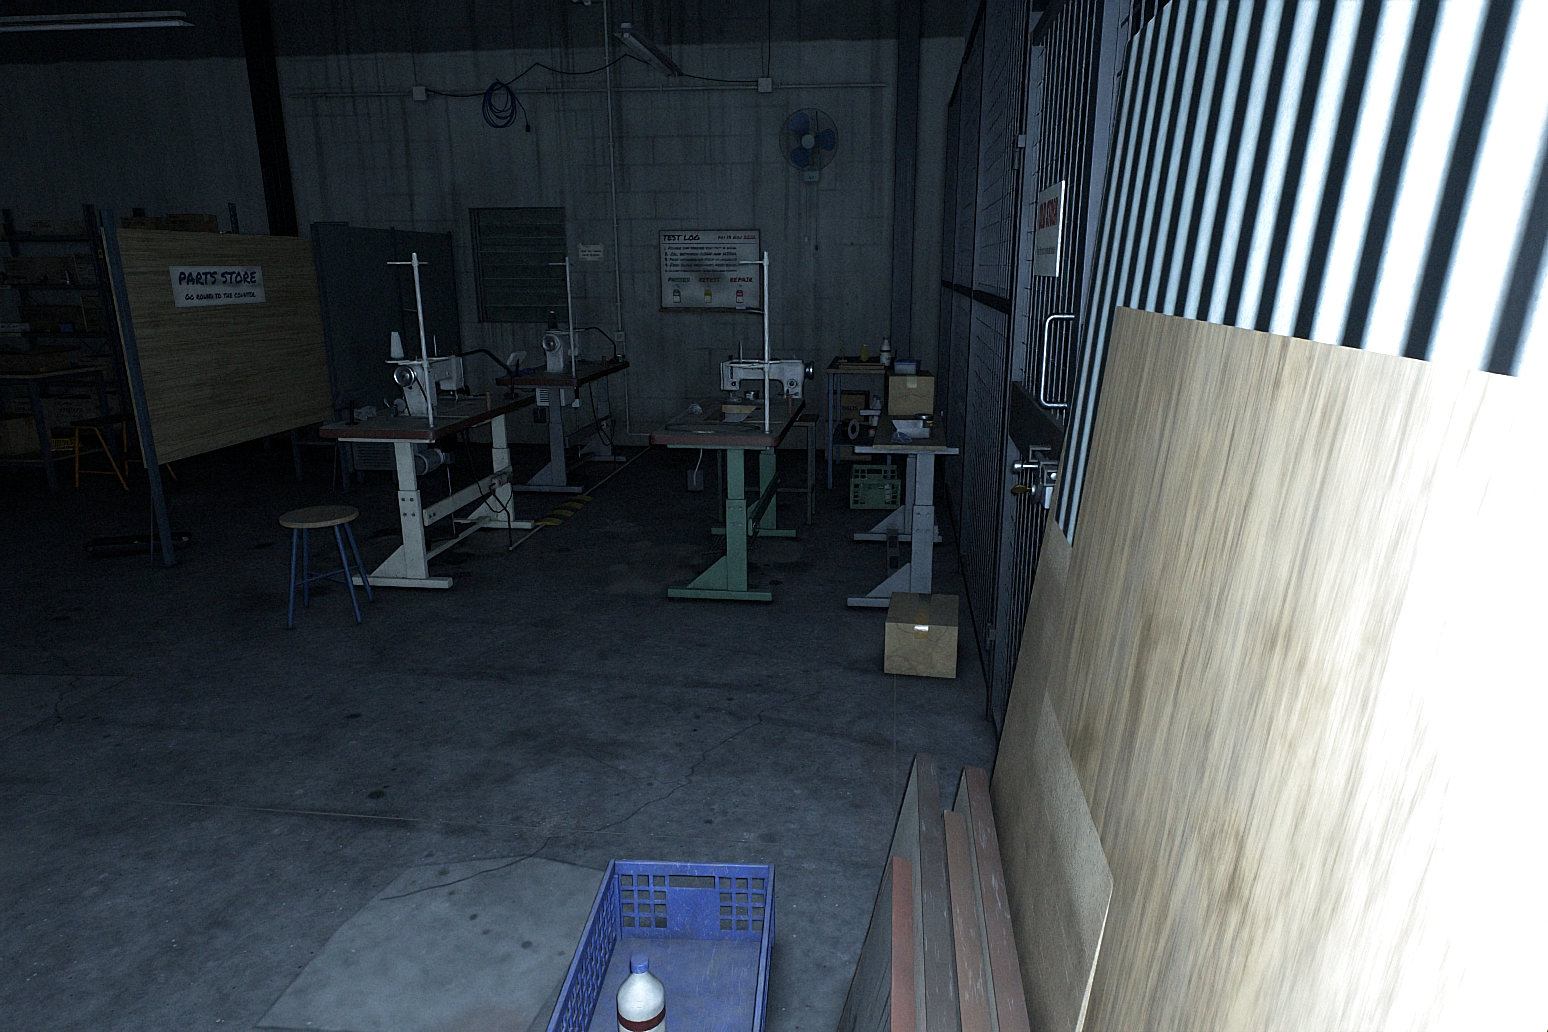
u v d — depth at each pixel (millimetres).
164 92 7503
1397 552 513
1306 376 649
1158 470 961
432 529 4874
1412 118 546
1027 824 1364
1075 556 1291
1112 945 926
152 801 2618
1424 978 447
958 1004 1199
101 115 7610
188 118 7534
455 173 7401
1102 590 1126
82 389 8264
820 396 7522
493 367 7776
